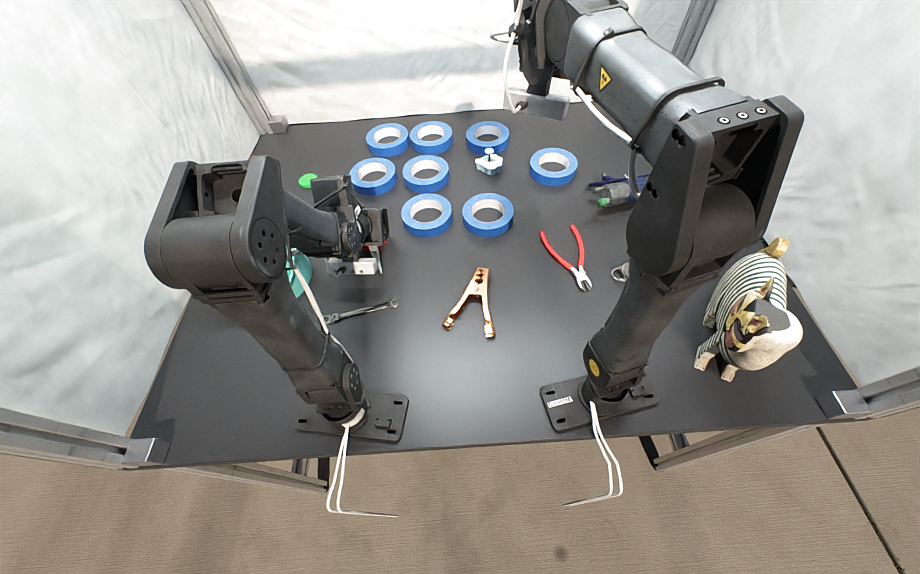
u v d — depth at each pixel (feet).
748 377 2.011
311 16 2.853
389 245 2.670
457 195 2.926
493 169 2.973
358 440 1.930
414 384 2.083
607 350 1.510
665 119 0.860
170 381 2.167
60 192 1.750
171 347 2.293
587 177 2.967
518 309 2.320
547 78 1.442
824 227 2.088
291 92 3.351
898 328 1.761
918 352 1.694
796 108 0.788
